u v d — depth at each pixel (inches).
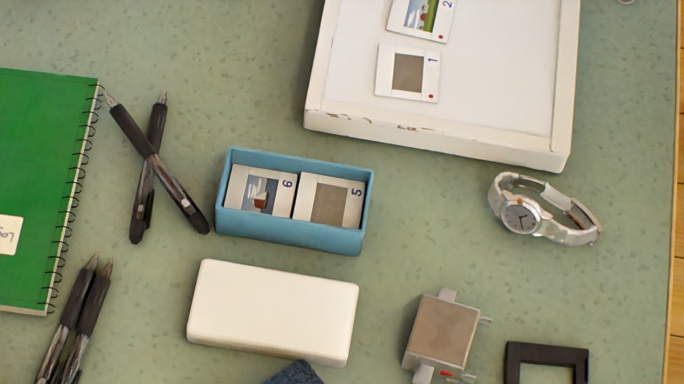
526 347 43.36
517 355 43.24
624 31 49.16
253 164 45.53
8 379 43.11
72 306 43.70
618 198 46.12
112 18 49.07
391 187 46.19
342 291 43.74
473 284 44.68
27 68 48.12
